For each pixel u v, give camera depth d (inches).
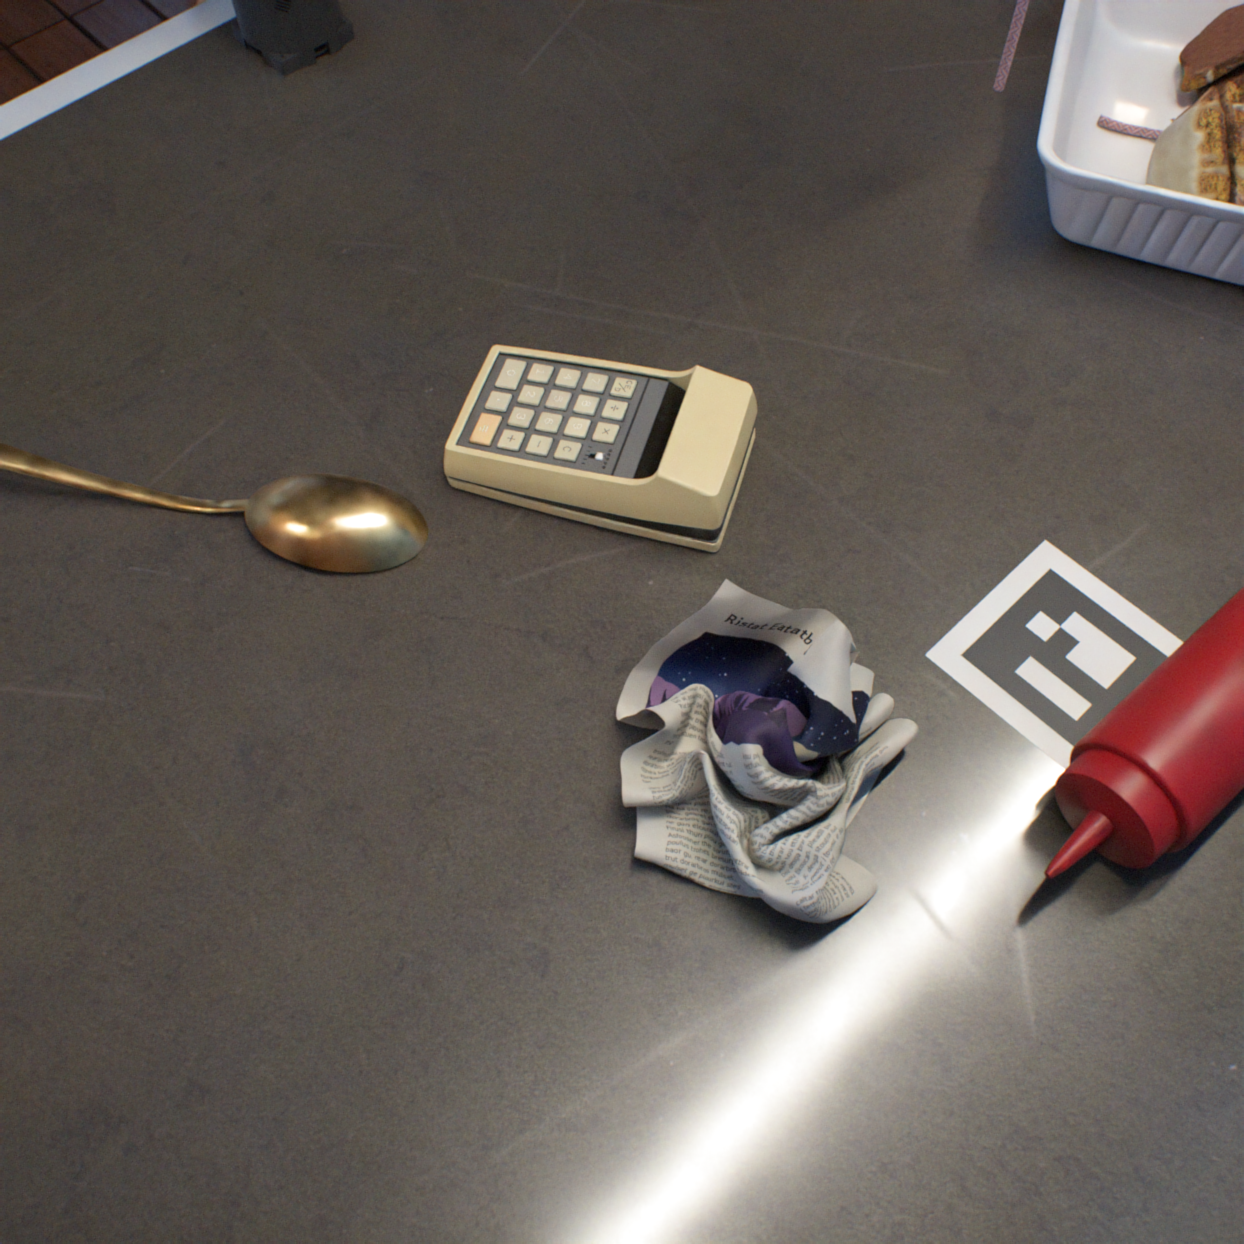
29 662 22.23
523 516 23.78
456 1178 18.00
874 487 24.10
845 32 31.05
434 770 21.18
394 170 28.59
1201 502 23.91
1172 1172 18.02
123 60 30.76
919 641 22.40
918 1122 18.37
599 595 22.90
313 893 20.11
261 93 29.95
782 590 22.95
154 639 22.46
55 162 28.75
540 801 20.89
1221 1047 18.89
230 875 20.27
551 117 29.49
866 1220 17.72
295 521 22.79
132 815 20.79
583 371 24.03
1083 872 20.26
